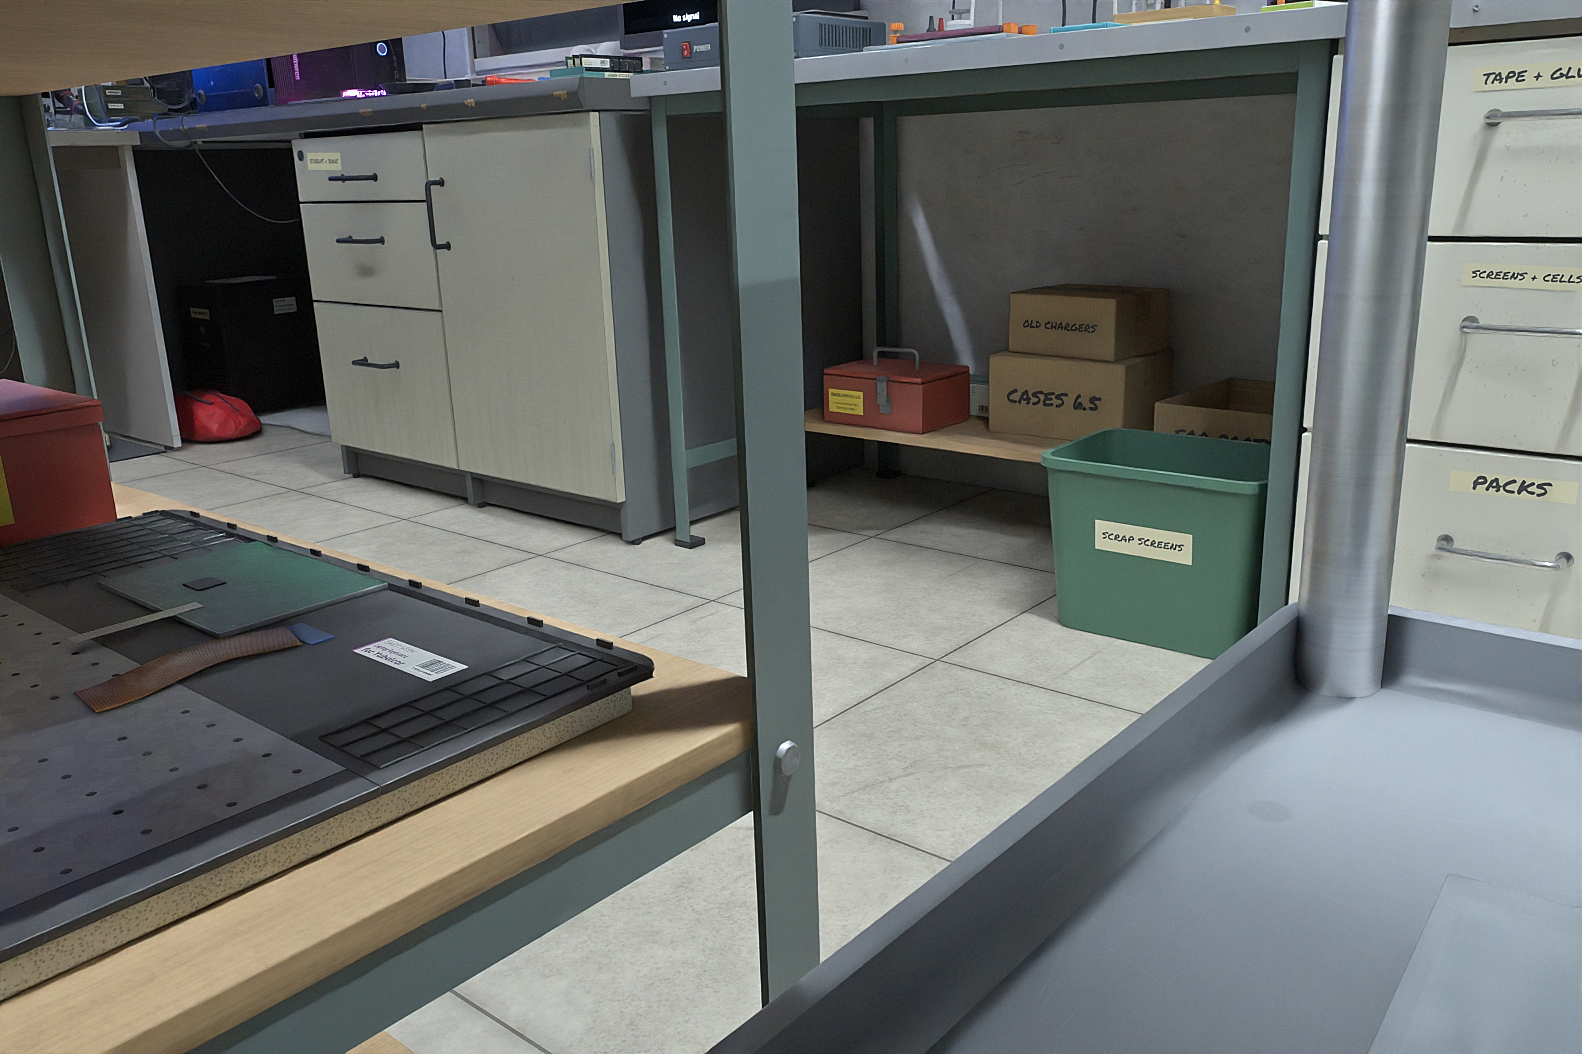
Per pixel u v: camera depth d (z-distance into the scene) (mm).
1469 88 1231
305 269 3819
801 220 2369
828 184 2413
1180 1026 230
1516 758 325
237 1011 304
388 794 370
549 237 2078
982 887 245
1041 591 1877
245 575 554
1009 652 1651
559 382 2148
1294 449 1444
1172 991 240
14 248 788
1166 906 267
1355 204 331
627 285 2064
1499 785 312
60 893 314
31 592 549
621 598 1908
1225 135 2028
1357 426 344
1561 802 303
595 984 1007
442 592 531
